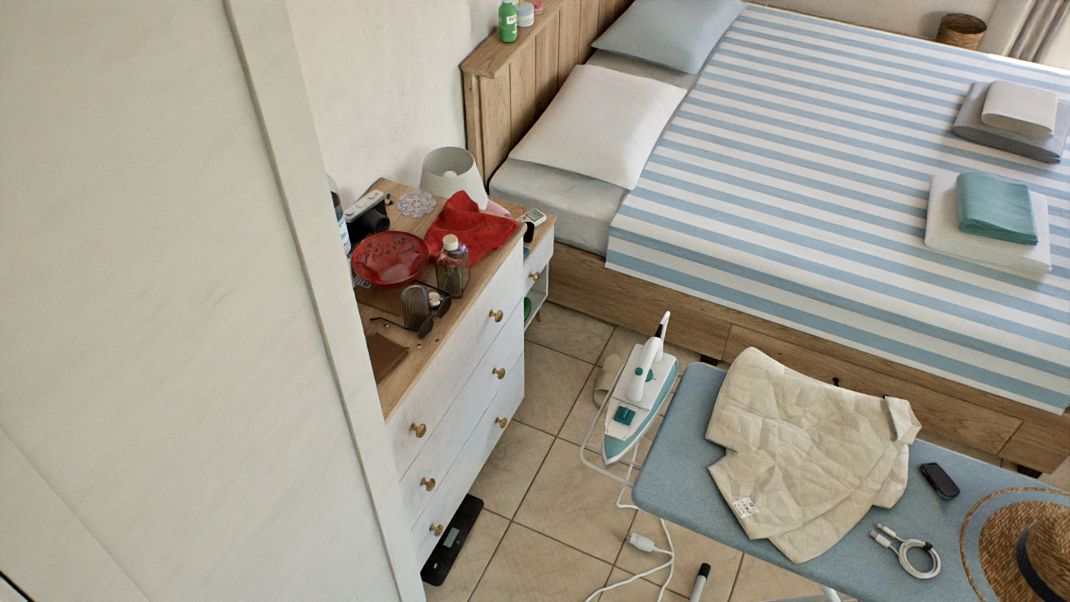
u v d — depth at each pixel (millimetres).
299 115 860
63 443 719
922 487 1545
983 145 2892
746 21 3485
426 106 2334
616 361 2848
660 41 3169
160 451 842
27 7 563
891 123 2980
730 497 1517
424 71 2260
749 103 3063
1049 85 3157
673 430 1628
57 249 648
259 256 888
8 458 660
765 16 3512
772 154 2848
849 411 1621
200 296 821
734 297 2583
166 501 878
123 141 673
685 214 2625
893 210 2648
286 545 1160
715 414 1631
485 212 2121
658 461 1579
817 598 1886
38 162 608
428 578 2301
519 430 2671
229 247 837
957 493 1524
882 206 2661
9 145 583
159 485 858
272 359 975
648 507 1518
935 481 1538
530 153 2734
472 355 2054
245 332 909
